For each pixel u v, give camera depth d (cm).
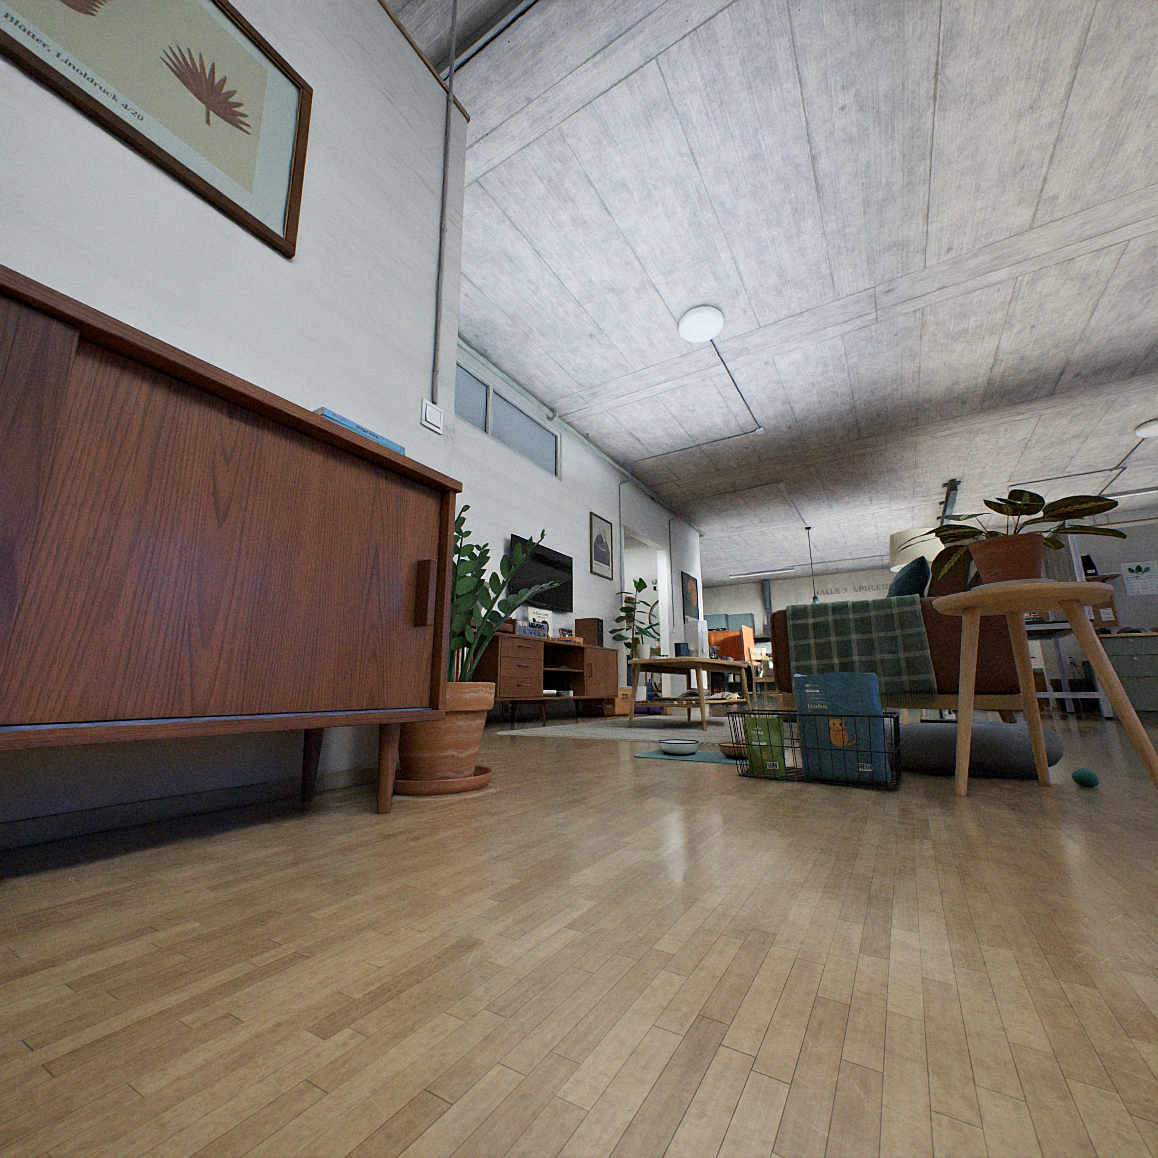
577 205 311.2
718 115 264.6
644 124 268.2
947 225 327.9
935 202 312.6
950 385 496.7
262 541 83.8
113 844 82.7
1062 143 282.1
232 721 75.0
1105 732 306.7
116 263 102.2
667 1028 36.3
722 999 39.7
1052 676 674.6
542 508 502.3
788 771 148.9
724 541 1002.6
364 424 146.4
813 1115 29.2
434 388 169.7
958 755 119.3
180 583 73.6
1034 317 409.0
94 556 66.3
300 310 133.9
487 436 445.1
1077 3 227.1
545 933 50.3
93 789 90.6
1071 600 114.8
